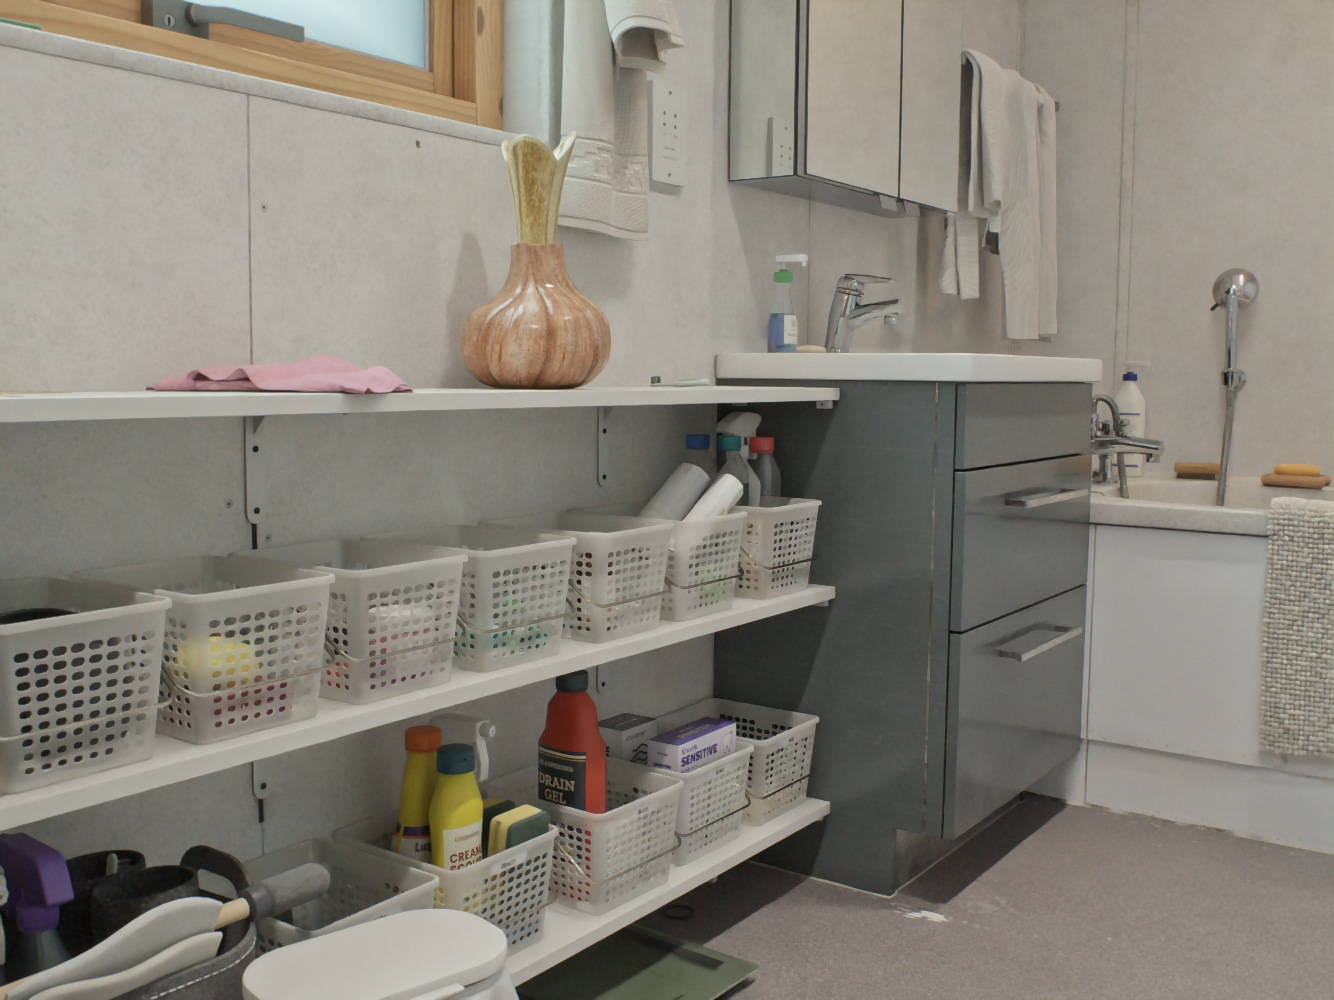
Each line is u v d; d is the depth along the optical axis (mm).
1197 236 2873
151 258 1279
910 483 1924
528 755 1790
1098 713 2386
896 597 1950
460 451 1647
